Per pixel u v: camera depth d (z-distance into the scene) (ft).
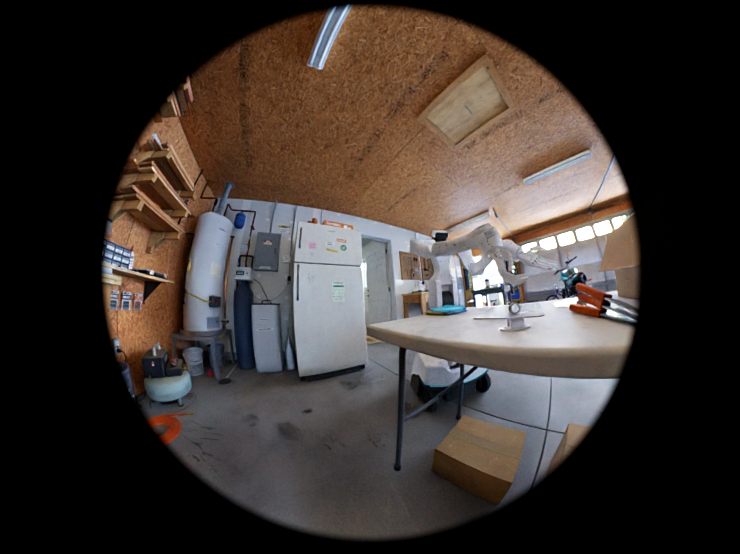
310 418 2.260
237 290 4.392
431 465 1.068
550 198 5.240
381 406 2.789
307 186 5.946
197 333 2.723
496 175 4.942
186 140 1.691
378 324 1.716
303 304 4.275
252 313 4.336
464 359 0.690
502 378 2.735
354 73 1.784
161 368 1.064
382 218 9.511
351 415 2.480
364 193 6.929
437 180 5.933
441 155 4.486
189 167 2.395
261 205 6.187
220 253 3.949
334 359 4.386
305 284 4.422
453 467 0.797
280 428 1.779
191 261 3.024
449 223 10.206
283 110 2.423
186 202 2.748
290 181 5.416
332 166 5.025
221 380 2.746
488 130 2.951
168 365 1.316
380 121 3.275
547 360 0.325
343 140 3.905
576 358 0.218
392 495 0.677
